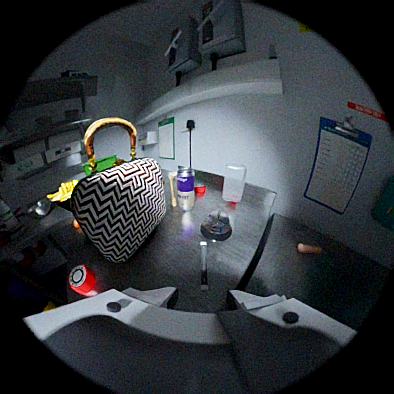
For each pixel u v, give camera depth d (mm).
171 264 189
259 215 332
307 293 100
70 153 393
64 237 577
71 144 373
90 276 112
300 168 283
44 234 169
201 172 584
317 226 276
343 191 156
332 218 214
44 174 321
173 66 303
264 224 291
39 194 309
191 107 498
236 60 200
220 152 514
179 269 180
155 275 164
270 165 374
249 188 432
